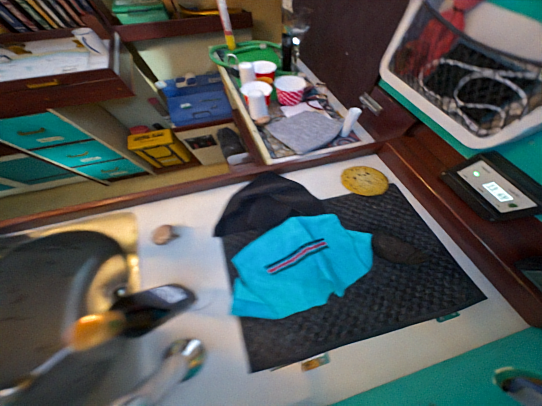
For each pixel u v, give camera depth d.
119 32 0.898
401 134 0.389
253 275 0.282
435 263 0.293
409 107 0.358
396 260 0.271
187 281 0.284
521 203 0.238
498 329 0.254
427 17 0.264
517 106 0.216
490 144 0.234
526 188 0.231
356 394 0.223
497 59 0.215
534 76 0.187
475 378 0.201
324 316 0.259
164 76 1.204
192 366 0.224
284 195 0.353
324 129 0.472
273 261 0.277
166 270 0.292
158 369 0.197
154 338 0.250
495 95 0.228
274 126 0.487
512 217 0.253
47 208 1.286
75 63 0.739
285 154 0.453
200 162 1.483
